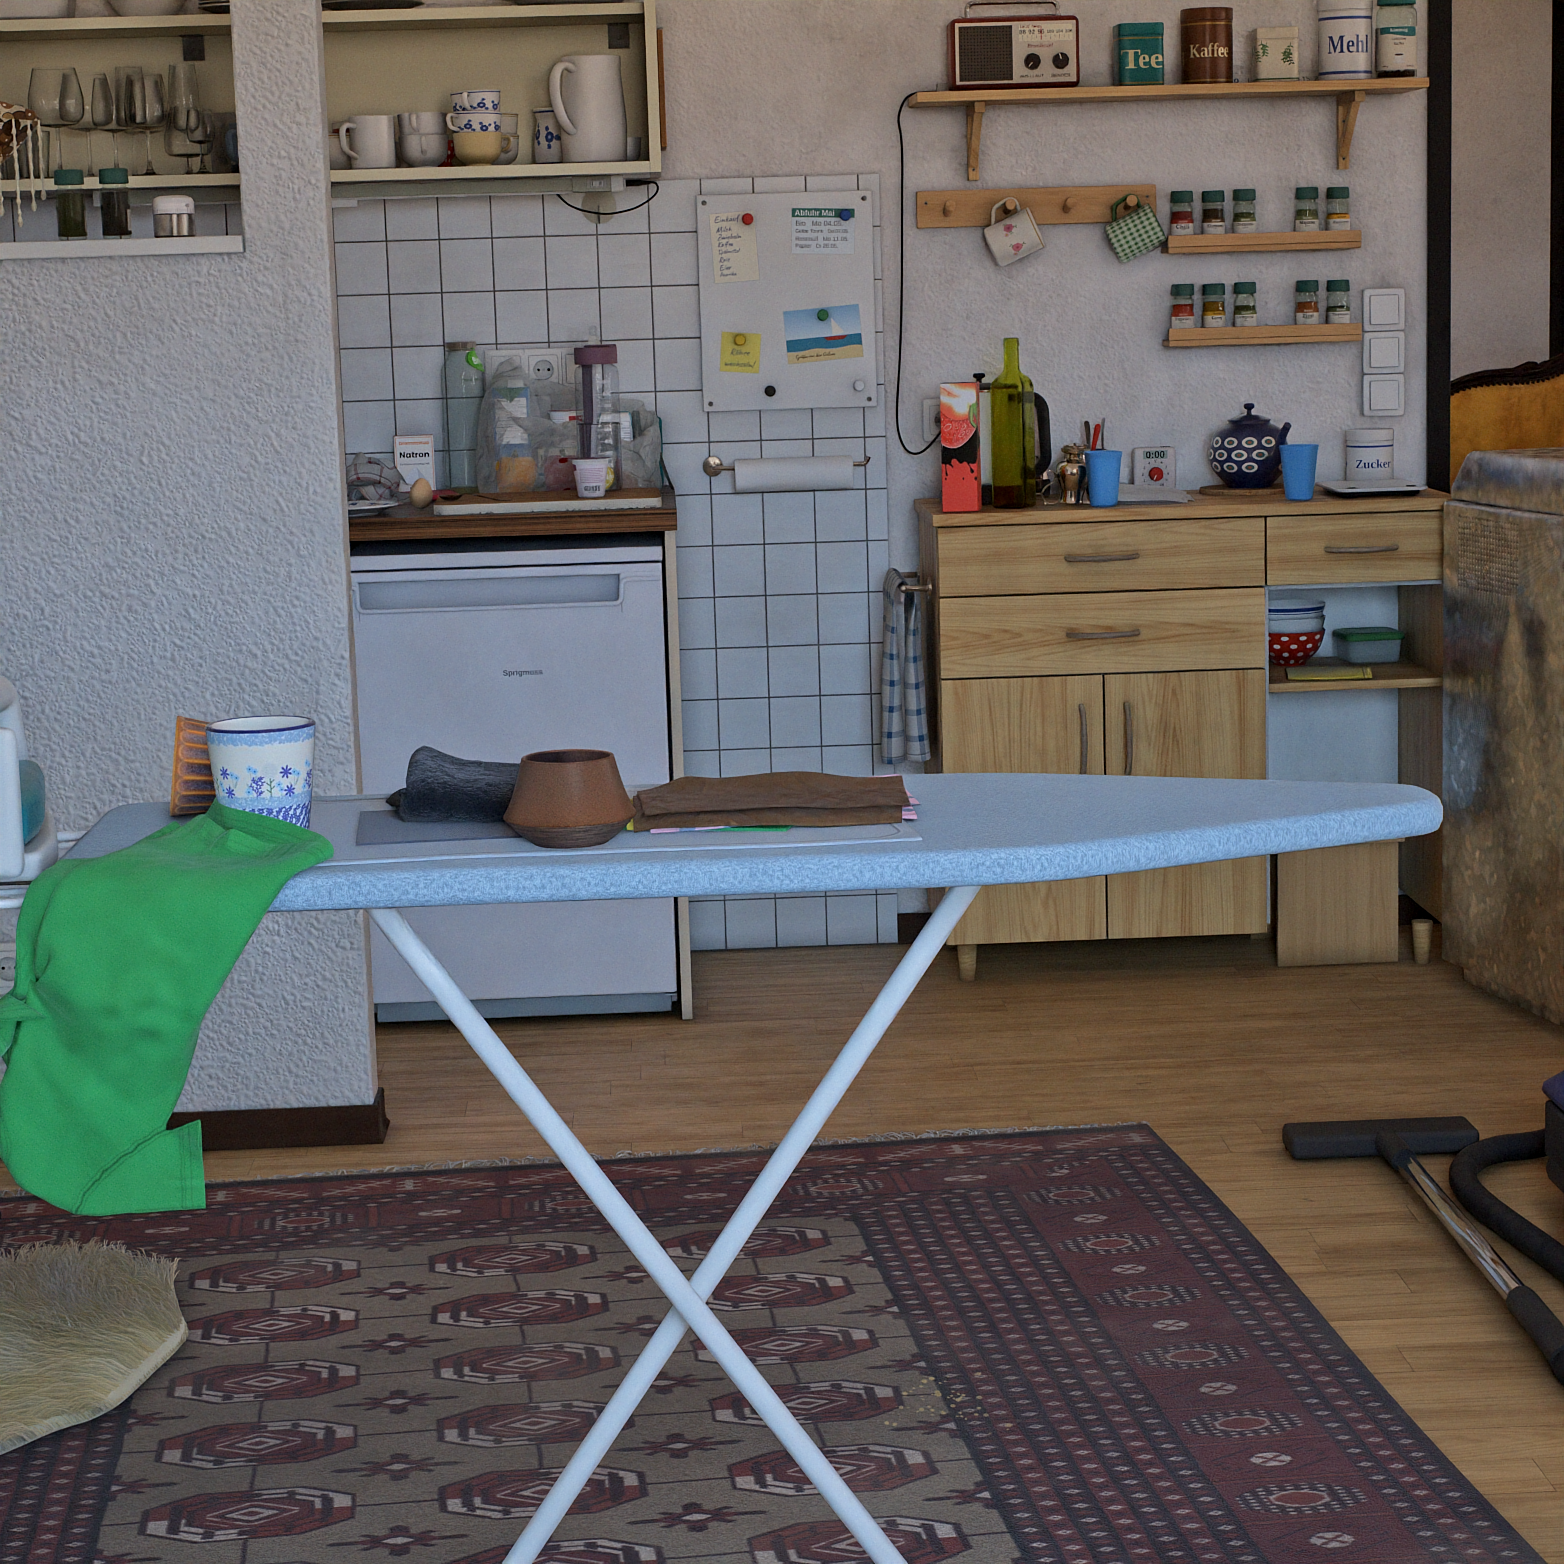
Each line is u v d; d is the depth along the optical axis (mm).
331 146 5769
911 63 5988
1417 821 2553
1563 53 8629
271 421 4747
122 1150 2399
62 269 4699
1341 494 5798
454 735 5554
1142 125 6024
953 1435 3603
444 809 2556
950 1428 3625
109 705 4805
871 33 5976
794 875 2399
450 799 2555
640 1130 4949
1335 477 6146
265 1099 4913
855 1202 4513
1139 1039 5428
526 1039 5563
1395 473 6150
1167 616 5759
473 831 2529
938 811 2575
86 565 4770
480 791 2561
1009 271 6058
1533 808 5406
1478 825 5617
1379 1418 3616
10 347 4714
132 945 2365
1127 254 5984
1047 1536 3311
